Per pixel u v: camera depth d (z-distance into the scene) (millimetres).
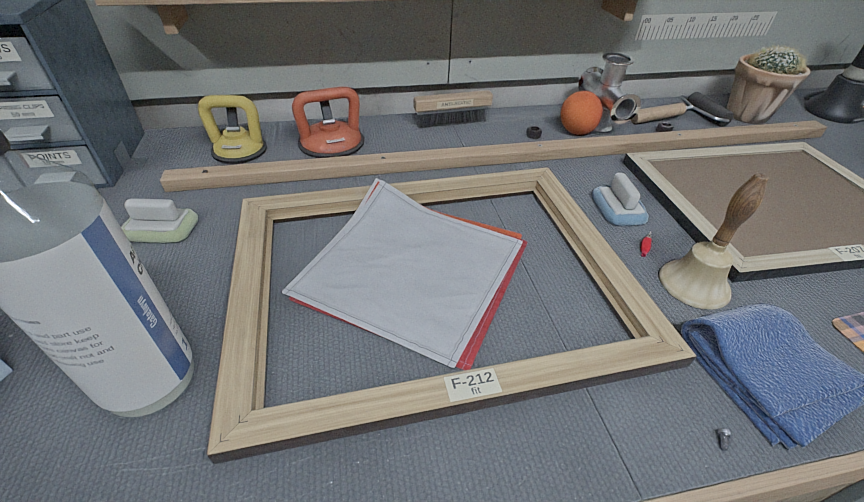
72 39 604
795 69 824
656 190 683
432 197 656
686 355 449
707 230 602
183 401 417
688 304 525
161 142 770
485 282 538
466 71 838
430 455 387
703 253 510
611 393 437
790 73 821
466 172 728
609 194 661
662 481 377
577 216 615
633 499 366
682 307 523
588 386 439
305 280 532
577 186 707
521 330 491
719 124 872
